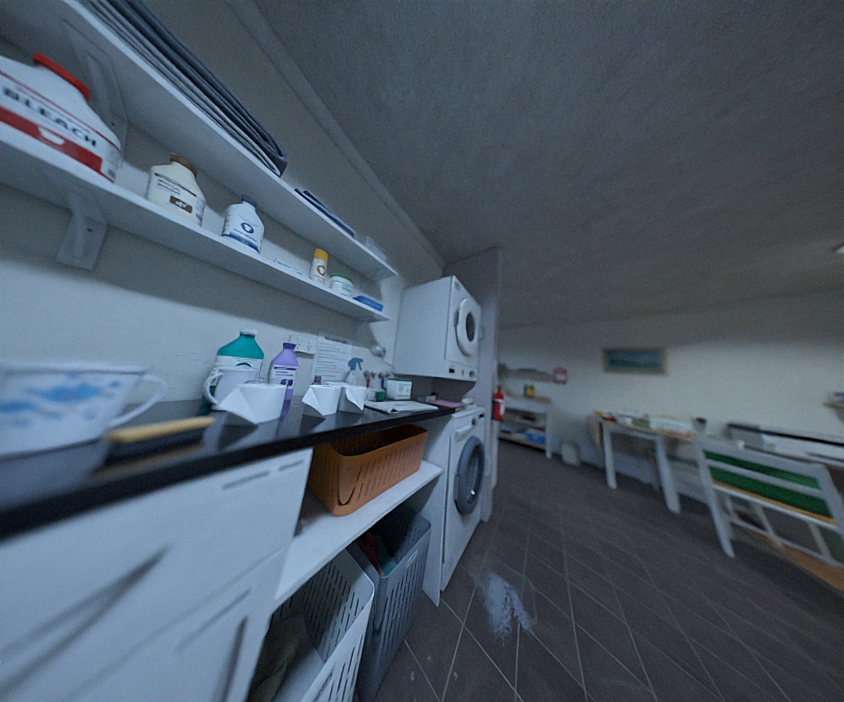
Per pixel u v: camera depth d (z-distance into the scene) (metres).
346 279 0.947
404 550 1.023
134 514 0.277
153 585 0.295
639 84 0.912
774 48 0.895
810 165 1.240
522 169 1.159
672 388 2.665
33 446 0.332
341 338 1.103
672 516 1.983
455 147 1.085
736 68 0.916
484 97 0.925
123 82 0.565
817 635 1.299
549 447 2.929
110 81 0.568
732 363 2.500
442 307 1.255
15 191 0.544
